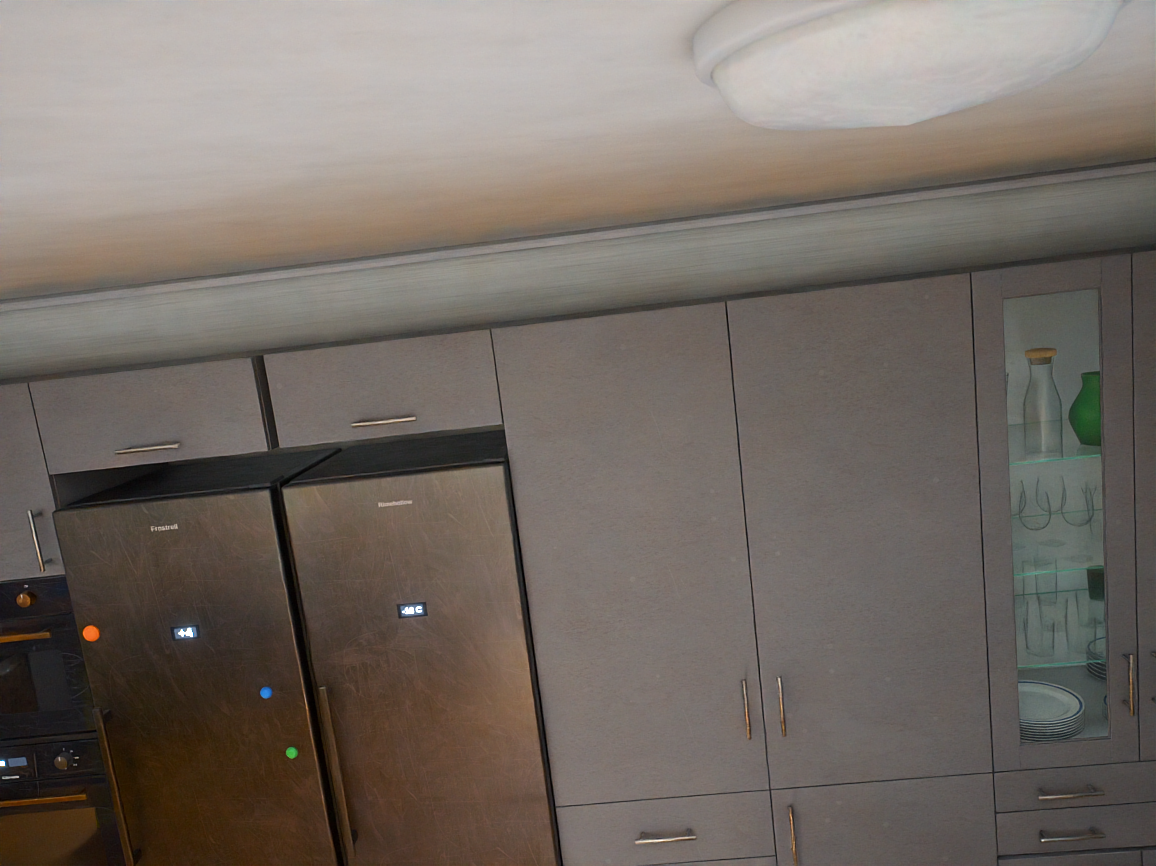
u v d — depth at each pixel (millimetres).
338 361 2362
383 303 2911
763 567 2407
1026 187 2759
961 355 2286
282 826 2550
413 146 1038
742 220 2792
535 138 1080
